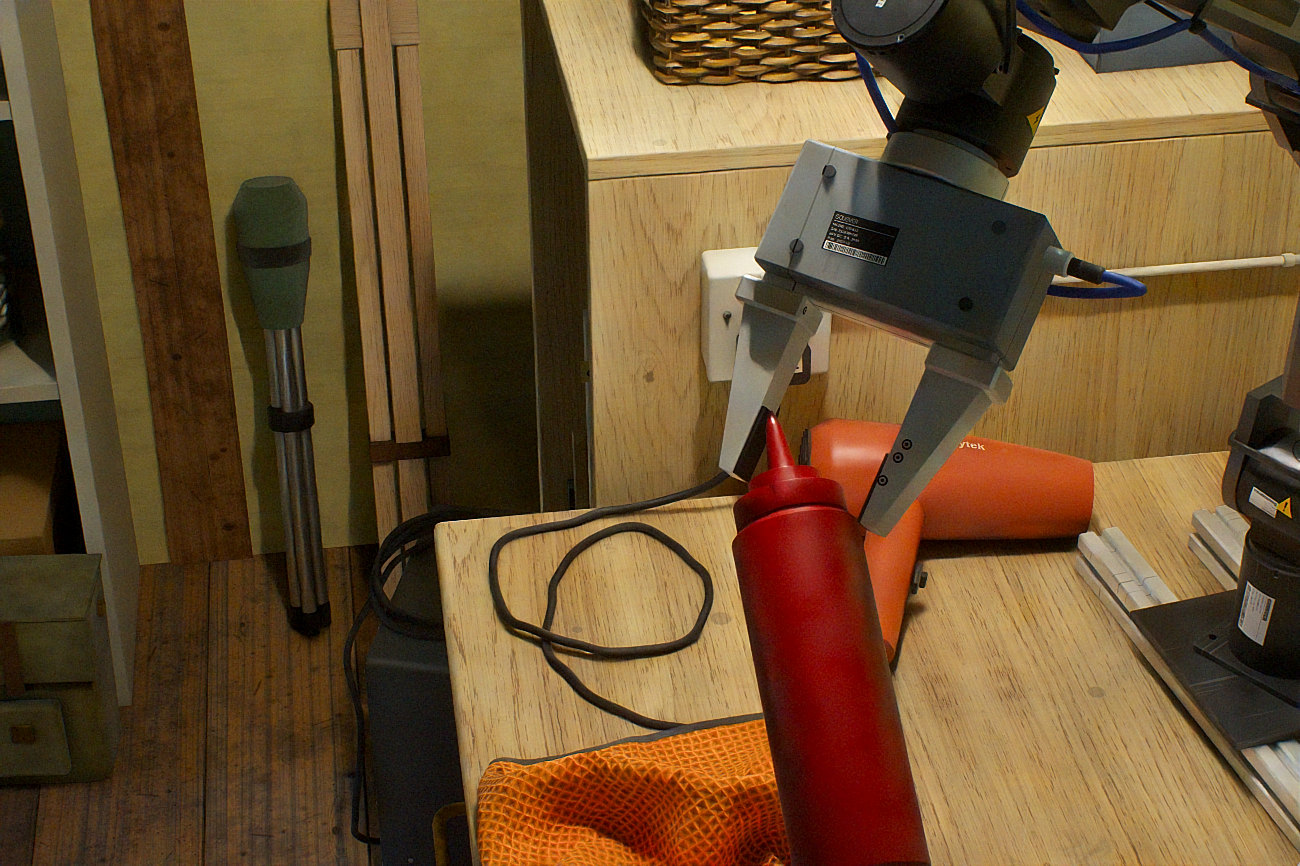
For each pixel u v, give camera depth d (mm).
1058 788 1415
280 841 2626
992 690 1494
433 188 2837
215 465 2994
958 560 1612
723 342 1607
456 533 1643
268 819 2656
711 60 1640
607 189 1573
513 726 1467
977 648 1530
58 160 2572
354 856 2605
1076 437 1743
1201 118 1611
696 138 1580
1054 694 1490
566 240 2114
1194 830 1384
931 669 1512
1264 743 1401
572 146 2064
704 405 1678
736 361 1021
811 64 1649
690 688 1498
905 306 988
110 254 2820
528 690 1497
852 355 1674
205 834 2644
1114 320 1691
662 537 1629
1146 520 1651
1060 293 1010
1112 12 1009
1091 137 1606
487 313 2942
